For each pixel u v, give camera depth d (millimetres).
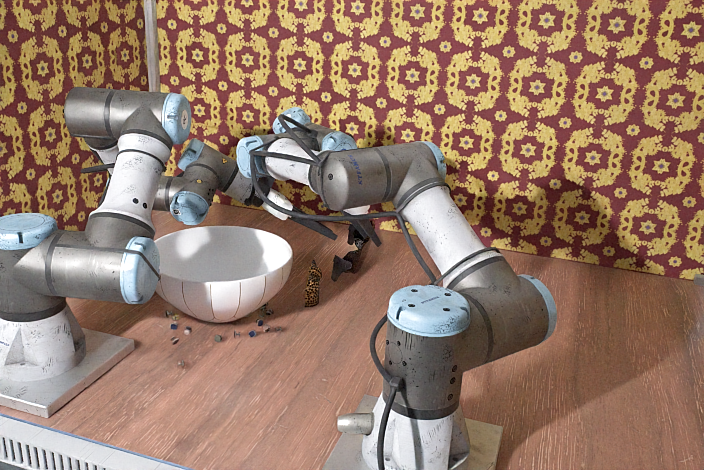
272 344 1090
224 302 1036
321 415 924
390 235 1556
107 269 880
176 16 1569
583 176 1396
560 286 1342
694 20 1241
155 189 977
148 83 1629
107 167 1016
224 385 979
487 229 1499
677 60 1271
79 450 842
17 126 1269
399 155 907
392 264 1404
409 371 746
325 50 1482
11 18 1217
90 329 1107
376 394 975
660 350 1128
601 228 1419
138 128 976
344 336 1124
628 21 1275
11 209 1288
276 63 1529
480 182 1469
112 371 999
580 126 1365
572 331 1175
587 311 1247
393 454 788
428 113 1455
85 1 1385
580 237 1439
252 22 1515
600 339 1153
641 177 1360
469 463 821
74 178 1438
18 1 1225
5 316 924
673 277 1405
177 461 827
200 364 1027
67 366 960
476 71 1394
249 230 1232
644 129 1329
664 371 1068
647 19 1264
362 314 1197
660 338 1166
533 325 810
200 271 1218
